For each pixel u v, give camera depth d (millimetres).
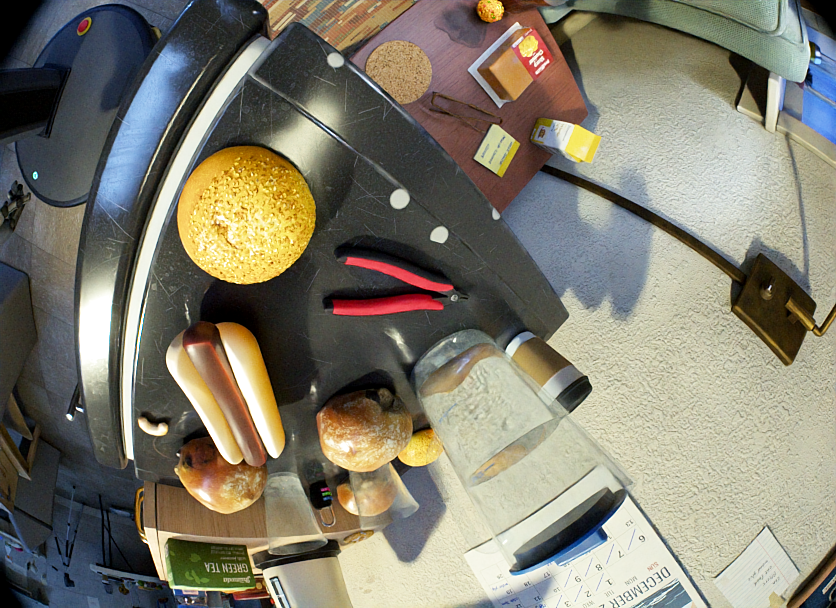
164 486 229
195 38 59
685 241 306
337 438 230
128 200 88
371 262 175
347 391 260
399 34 263
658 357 308
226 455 171
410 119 140
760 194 212
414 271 196
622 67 456
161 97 69
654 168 370
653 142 377
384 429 243
